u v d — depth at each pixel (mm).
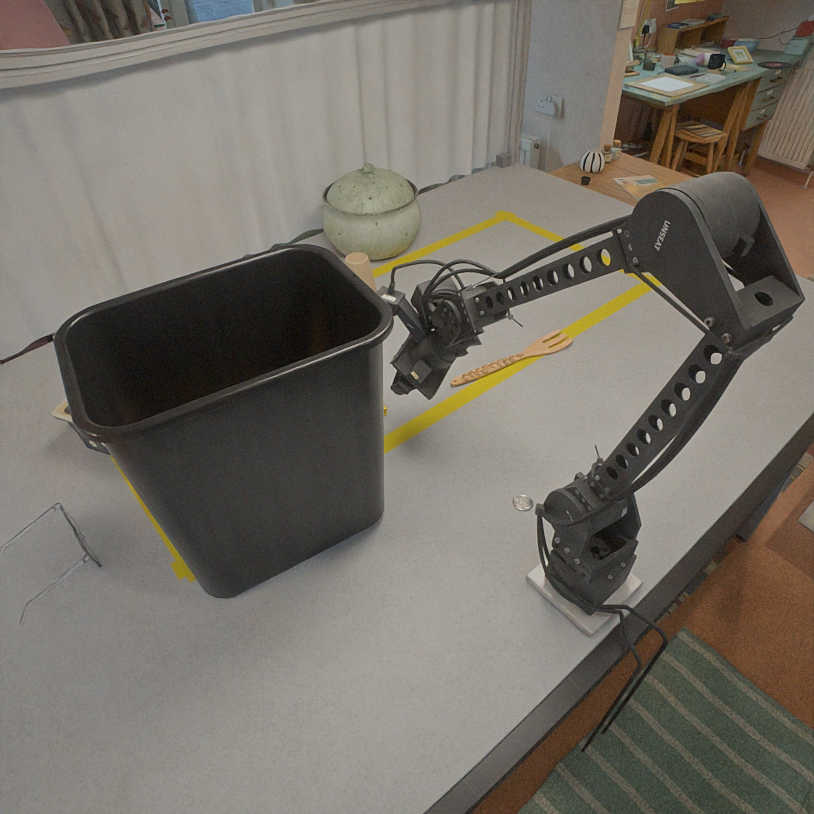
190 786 670
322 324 871
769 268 457
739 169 4240
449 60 1640
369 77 1522
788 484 2105
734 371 438
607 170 2315
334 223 1464
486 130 1885
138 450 584
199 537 716
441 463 1025
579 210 1716
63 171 1171
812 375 1165
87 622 826
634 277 1443
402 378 923
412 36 1515
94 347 723
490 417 1104
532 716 724
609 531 788
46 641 804
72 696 747
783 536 1950
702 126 3469
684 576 856
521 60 1740
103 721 724
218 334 812
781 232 3514
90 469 1040
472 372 1177
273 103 1390
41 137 1100
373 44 1466
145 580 875
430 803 654
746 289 440
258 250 1572
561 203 1753
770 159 4158
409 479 1001
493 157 1993
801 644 1674
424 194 1826
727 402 1114
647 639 1717
